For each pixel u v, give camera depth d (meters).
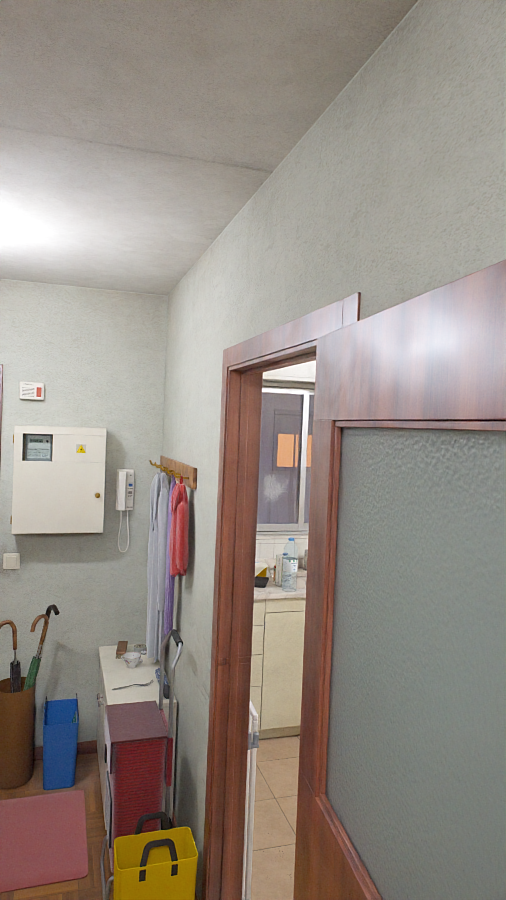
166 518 2.961
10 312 3.188
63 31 1.131
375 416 0.940
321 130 1.385
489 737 0.664
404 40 1.051
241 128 1.464
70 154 1.648
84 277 3.062
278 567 3.706
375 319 0.953
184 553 2.520
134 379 3.384
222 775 2.148
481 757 0.677
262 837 2.766
